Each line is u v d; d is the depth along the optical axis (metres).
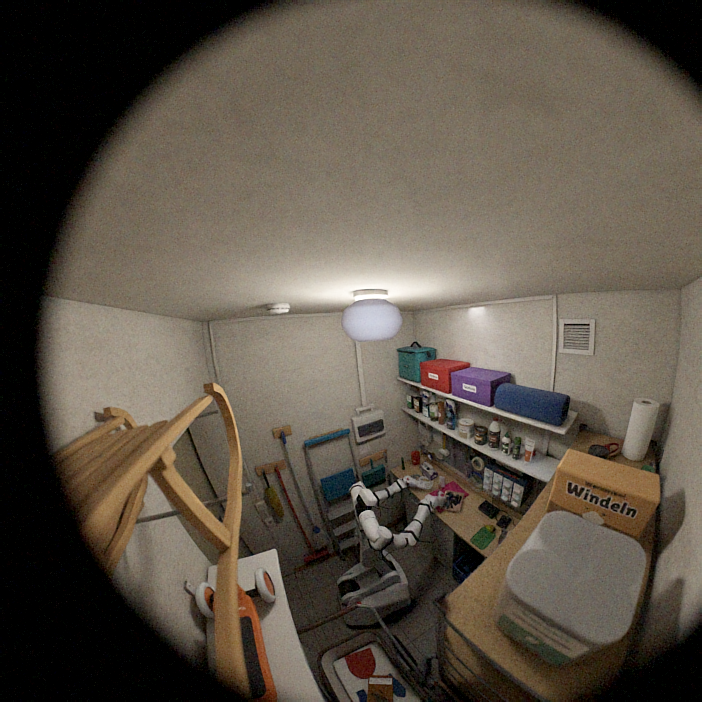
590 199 0.173
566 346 1.013
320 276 0.492
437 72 0.061
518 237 0.310
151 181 0.065
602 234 0.256
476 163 0.144
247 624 0.215
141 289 0.242
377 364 1.892
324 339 1.569
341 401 1.700
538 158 0.128
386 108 0.086
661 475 0.490
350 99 0.075
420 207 0.221
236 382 1.179
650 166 0.092
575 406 1.003
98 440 0.120
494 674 0.201
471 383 1.263
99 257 0.089
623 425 0.798
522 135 0.106
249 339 1.220
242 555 1.004
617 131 0.075
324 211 0.206
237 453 0.421
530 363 1.200
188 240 0.172
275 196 0.156
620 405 0.811
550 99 0.069
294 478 1.459
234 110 0.055
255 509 1.227
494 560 0.394
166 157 0.056
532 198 0.193
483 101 0.080
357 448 1.824
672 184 0.098
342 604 1.020
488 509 1.428
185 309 0.553
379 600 1.042
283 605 0.338
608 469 0.417
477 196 0.198
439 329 1.824
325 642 0.767
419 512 1.276
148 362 0.429
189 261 0.227
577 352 0.963
